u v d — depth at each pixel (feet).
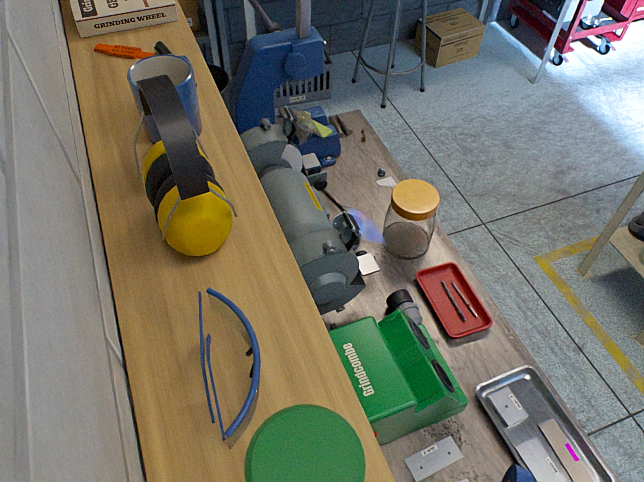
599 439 6.044
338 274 3.035
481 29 10.442
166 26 3.031
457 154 9.021
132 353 1.753
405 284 3.740
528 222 8.088
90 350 1.346
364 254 3.299
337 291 3.094
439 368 3.024
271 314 1.858
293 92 9.559
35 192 1.264
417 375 2.865
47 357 0.987
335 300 3.261
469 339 3.478
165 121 1.572
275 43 3.698
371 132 4.769
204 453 1.558
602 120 9.688
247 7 7.065
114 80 2.697
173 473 1.522
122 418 1.490
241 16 9.503
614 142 9.308
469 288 3.672
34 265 1.078
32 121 1.466
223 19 9.265
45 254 1.188
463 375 3.318
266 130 3.502
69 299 1.285
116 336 1.769
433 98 9.992
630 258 6.650
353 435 0.961
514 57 10.925
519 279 7.416
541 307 7.135
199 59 2.832
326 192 4.249
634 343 6.826
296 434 0.956
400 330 3.014
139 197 2.194
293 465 0.922
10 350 0.818
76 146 2.170
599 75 10.585
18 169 1.174
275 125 3.558
